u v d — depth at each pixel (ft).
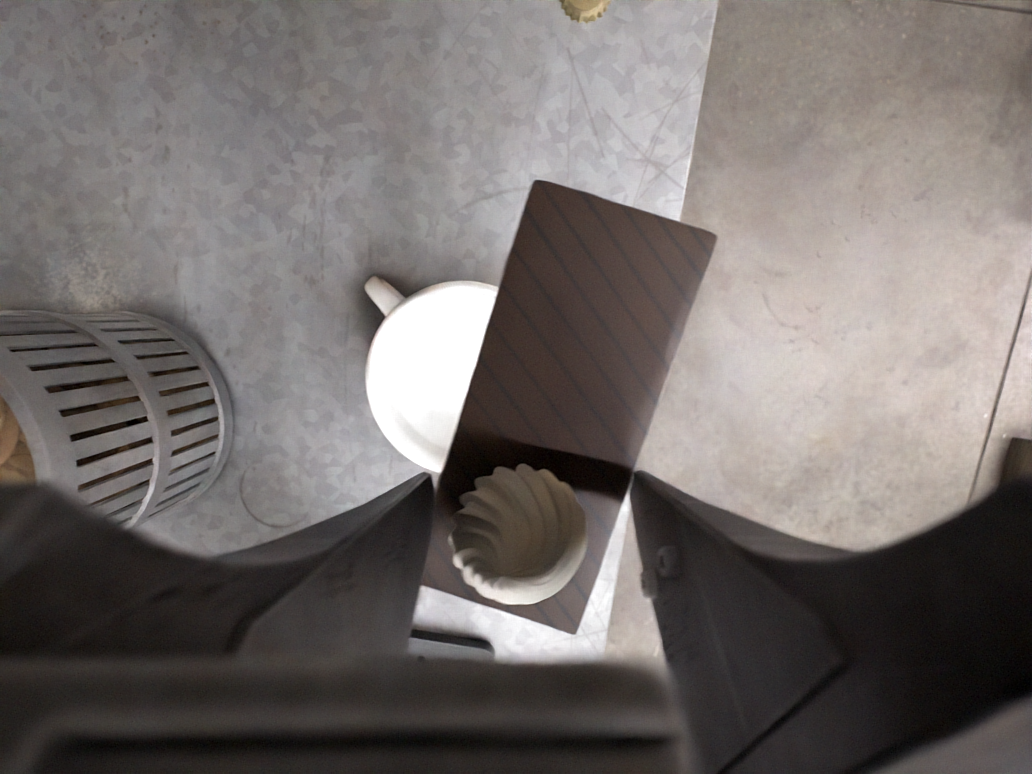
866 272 3.762
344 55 1.041
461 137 1.058
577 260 0.463
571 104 1.044
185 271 1.111
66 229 1.104
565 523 0.435
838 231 3.726
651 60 1.029
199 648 0.166
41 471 0.706
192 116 1.065
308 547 0.262
